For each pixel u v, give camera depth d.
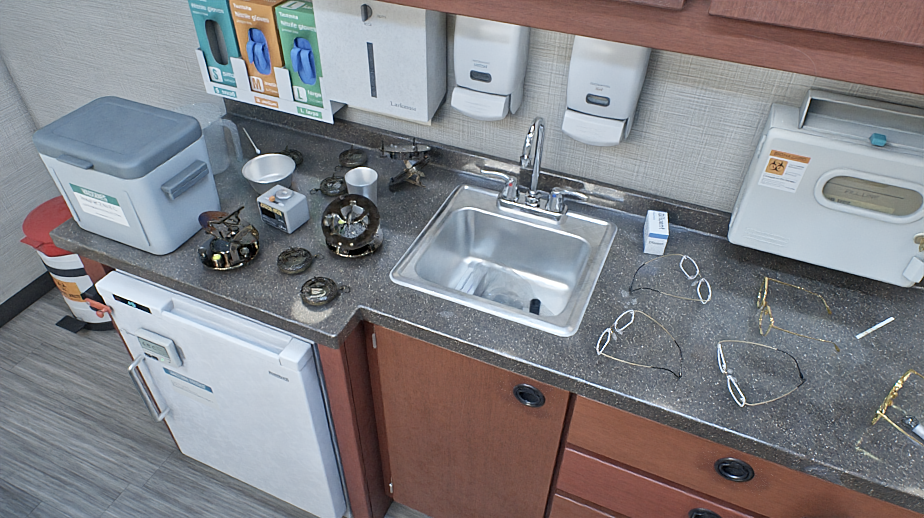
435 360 1.259
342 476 1.653
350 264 1.324
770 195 1.190
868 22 0.779
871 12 0.771
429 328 1.190
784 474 1.049
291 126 1.740
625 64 1.176
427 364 1.279
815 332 1.192
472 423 1.344
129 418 2.094
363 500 1.658
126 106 1.348
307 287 1.237
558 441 1.256
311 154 1.647
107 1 1.765
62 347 2.321
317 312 1.218
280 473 1.654
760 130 1.245
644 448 1.158
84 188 1.280
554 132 1.437
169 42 1.763
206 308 1.361
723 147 1.297
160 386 1.626
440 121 1.549
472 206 1.478
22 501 1.872
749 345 1.166
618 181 1.447
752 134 1.256
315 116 1.591
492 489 1.483
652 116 1.319
